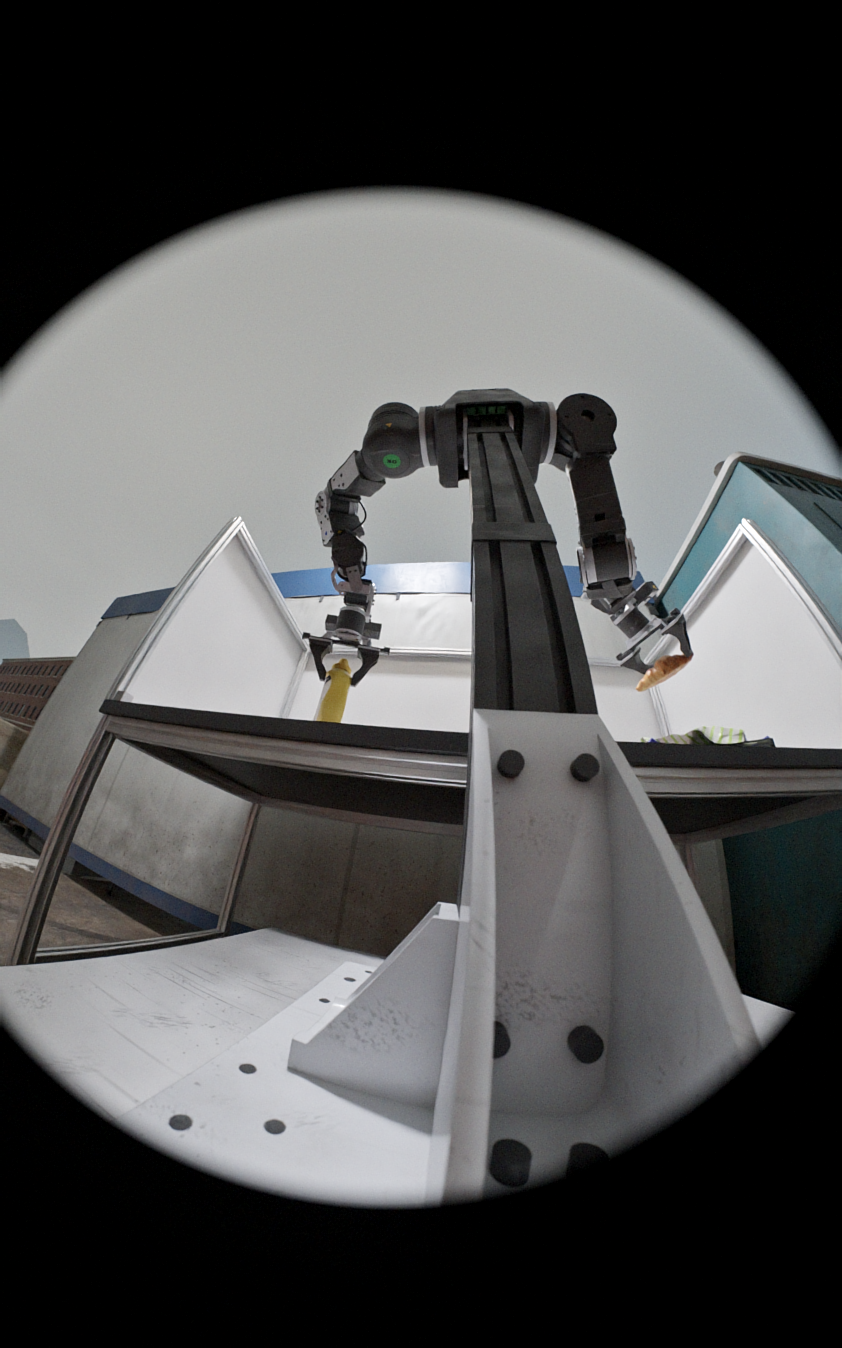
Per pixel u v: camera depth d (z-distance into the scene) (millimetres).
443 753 401
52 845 406
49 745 1760
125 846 1280
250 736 463
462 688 1256
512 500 238
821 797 373
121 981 108
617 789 98
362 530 620
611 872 93
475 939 58
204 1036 93
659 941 59
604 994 73
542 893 95
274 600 1184
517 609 172
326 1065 79
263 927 1038
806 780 286
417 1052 79
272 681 1227
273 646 1216
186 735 493
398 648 1374
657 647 1067
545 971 81
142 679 652
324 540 621
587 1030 66
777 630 533
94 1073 52
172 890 1143
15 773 1686
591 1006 72
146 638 634
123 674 591
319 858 1157
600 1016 70
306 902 1075
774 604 537
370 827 1192
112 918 1021
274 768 643
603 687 1157
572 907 90
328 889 1089
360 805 876
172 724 502
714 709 767
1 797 1587
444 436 369
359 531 615
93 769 504
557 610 168
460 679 1280
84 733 1744
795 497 679
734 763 313
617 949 77
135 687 634
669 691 1012
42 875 377
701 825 668
